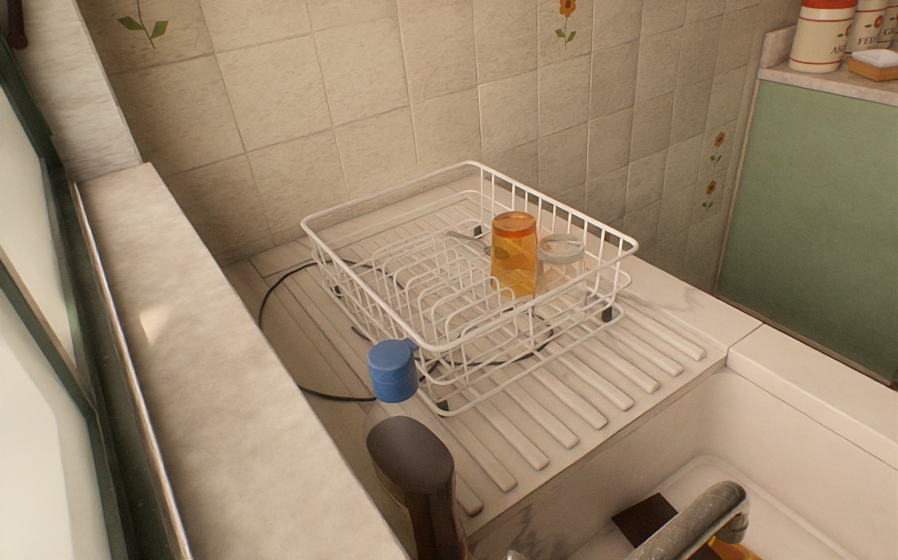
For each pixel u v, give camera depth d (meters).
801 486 0.687
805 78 1.511
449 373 0.676
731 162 1.740
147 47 0.773
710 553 0.651
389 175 1.074
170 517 0.267
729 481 0.377
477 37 1.055
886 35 1.624
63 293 0.366
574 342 0.700
